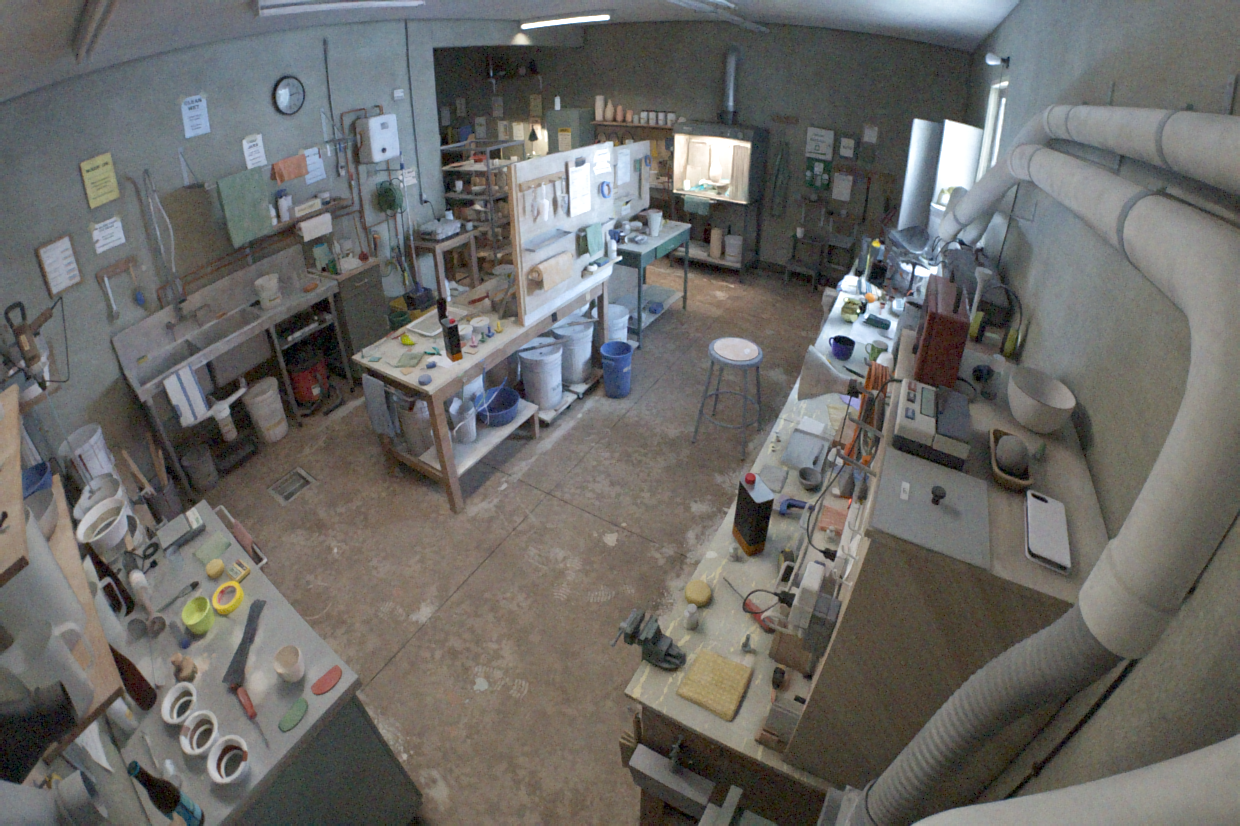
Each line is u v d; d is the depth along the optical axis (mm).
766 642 1294
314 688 1182
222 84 2704
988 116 2833
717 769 1293
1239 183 294
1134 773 249
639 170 4685
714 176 5667
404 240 4548
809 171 5502
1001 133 2256
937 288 1017
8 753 351
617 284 5028
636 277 5333
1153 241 338
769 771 1085
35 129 1651
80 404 2364
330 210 3900
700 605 1381
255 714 1083
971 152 3106
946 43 3965
